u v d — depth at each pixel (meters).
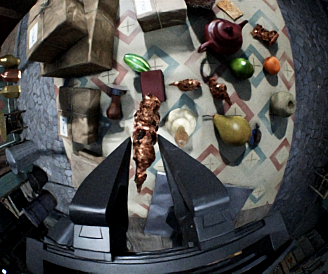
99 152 0.402
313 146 1.018
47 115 1.272
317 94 0.849
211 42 0.240
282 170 0.353
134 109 0.353
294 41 0.752
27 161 1.210
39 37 0.139
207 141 0.356
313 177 1.120
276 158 0.345
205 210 0.052
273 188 0.376
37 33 0.137
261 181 0.372
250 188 0.373
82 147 0.405
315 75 0.794
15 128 1.248
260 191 0.383
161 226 0.455
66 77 0.335
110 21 0.259
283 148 0.333
